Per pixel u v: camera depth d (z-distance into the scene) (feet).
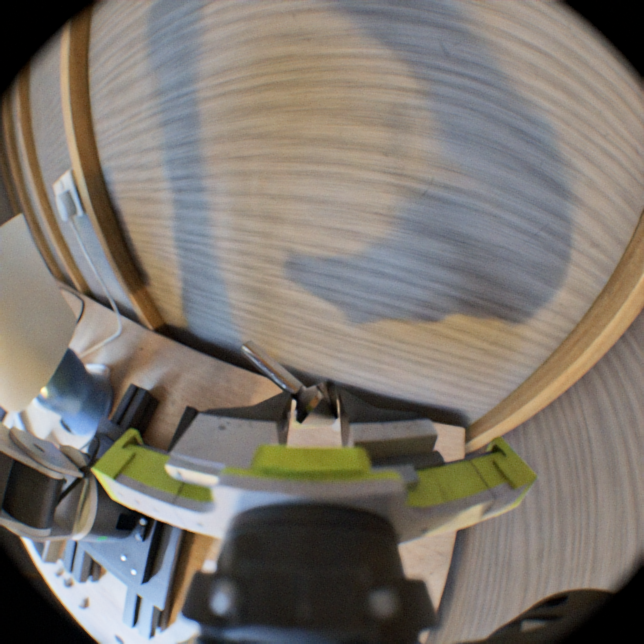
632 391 0.240
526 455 0.649
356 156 0.442
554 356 0.584
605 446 0.278
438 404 1.031
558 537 0.261
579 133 0.182
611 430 0.278
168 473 0.207
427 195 0.456
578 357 0.456
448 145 0.358
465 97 0.267
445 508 0.182
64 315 0.540
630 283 0.253
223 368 1.093
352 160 0.451
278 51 0.276
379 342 0.848
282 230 0.640
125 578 0.228
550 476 0.460
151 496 0.165
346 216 0.558
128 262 0.960
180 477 0.196
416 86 0.287
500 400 0.874
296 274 0.742
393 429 0.287
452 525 0.184
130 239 0.870
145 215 0.733
